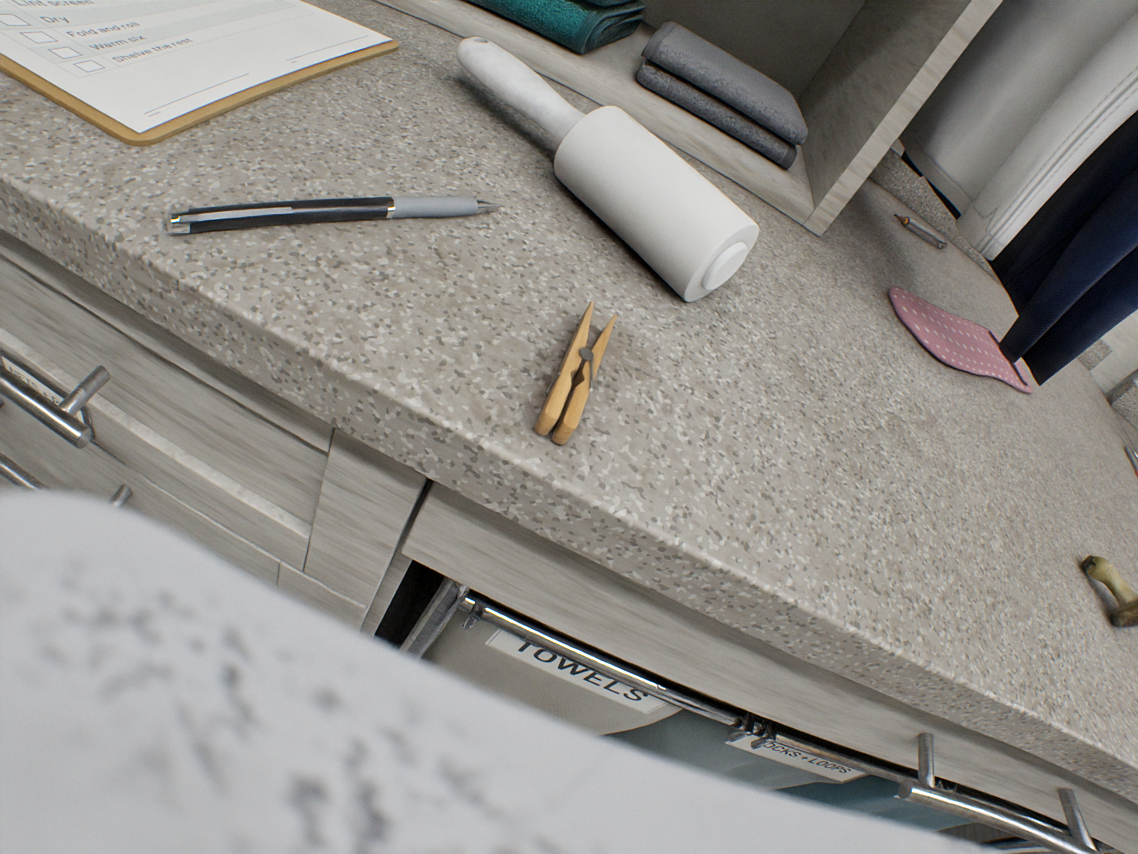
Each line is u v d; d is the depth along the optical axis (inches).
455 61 15.85
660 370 10.66
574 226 12.48
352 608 14.32
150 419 12.15
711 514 9.05
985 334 21.49
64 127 8.28
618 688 18.94
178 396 11.27
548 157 14.05
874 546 10.27
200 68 10.64
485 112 14.33
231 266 8.10
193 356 9.84
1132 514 19.42
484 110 14.39
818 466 10.96
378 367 8.14
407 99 13.24
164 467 12.69
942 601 10.20
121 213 7.76
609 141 11.77
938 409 15.08
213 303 7.73
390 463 10.19
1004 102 14.36
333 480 10.98
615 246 12.66
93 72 9.22
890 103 15.64
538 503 8.61
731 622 9.35
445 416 8.12
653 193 11.43
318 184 10.00
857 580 9.53
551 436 8.68
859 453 11.88
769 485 10.03
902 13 17.70
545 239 11.72
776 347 12.95
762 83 19.93
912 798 10.81
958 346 18.64
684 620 11.02
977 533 12.25
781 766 21.14
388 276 9.30
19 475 12.58
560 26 17.27
